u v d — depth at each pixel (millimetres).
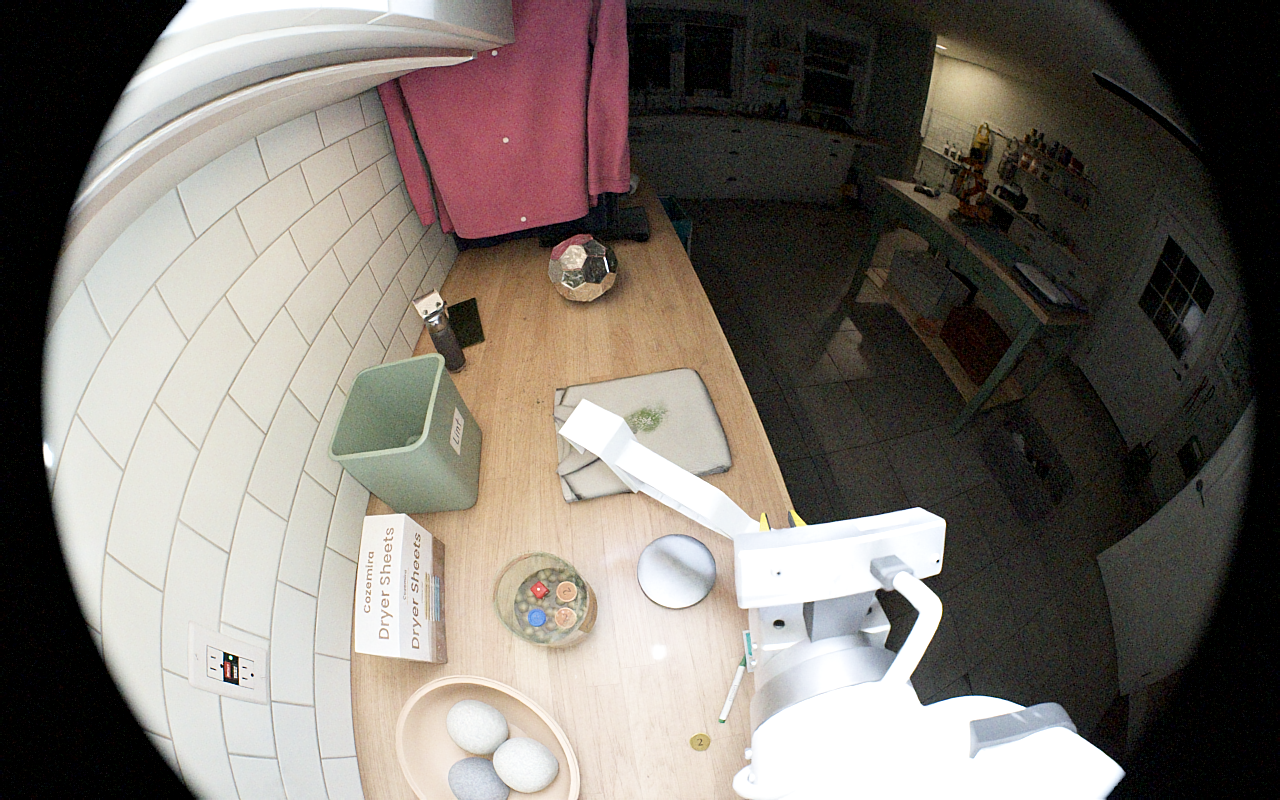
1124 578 648
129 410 79
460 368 657
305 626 261
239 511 216
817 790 63
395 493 420
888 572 104
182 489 140
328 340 421
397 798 191
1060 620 825
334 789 138
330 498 387
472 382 645
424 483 412
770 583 126
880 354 2023
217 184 159
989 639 915
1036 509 1136
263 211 251
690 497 291
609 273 719
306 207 337
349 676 296
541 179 682
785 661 134
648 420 579
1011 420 1518
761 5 2228
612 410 590
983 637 930
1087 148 1113
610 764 276
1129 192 823
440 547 432
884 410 1745
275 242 287
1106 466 1320
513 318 764
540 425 583
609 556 450
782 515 481
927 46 1817
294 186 300
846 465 1547
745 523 317
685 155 3101
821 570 123
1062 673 626
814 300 2359
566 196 709
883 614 142
